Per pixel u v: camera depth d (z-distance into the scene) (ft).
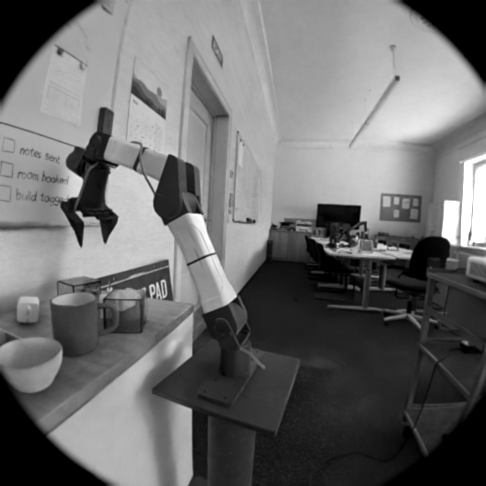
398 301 11.497
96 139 1.738
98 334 1.438
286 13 8.587
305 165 23.791
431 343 3.372
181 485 2.165
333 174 23.360
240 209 10.090
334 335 7.578
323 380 5.212
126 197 3.271
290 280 15.080
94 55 2.342
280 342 6.979
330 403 4.452
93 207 1.948
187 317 2.258
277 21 9.074
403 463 2.901
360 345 6.921
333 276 17.010
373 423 3.877
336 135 21.591
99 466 1.065
